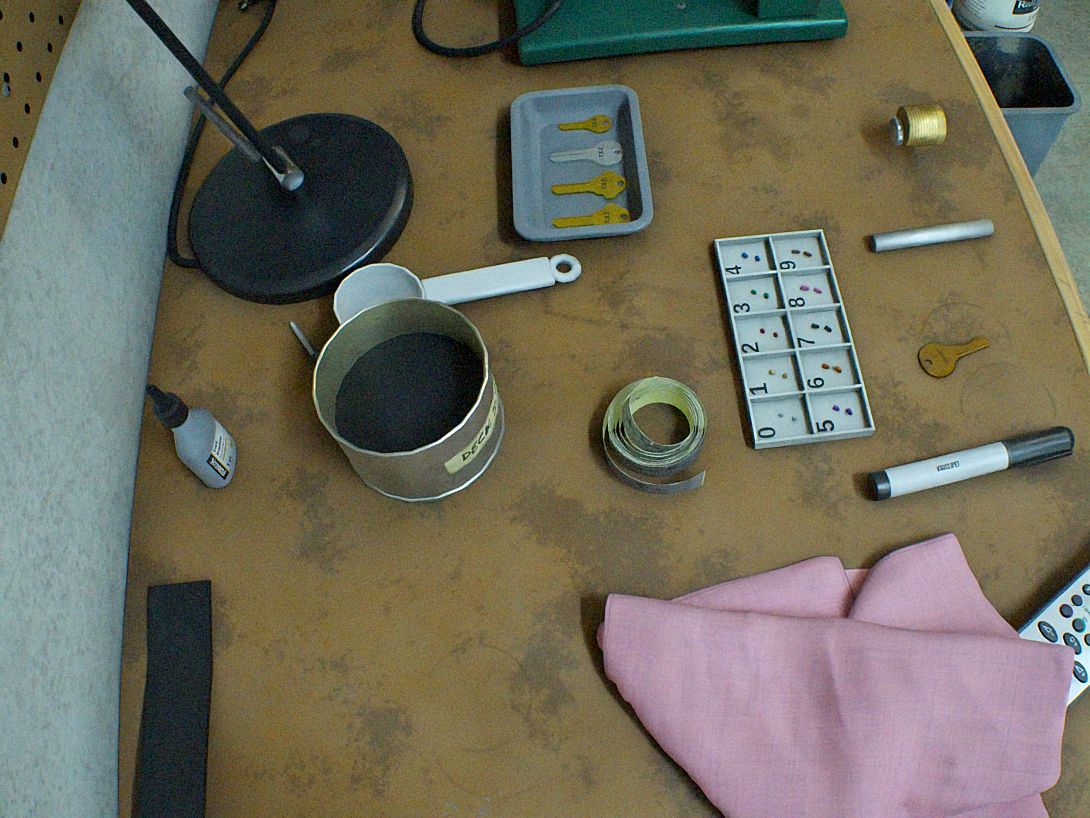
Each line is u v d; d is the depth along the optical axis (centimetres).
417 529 56.3
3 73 42.4
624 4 70.5
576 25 69.8
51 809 43.4
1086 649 46.8
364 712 51.8
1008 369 57.1
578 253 63.9
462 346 57.5
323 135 68.7
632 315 61.3
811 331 59.3
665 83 70.2
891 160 65.1
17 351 47.0
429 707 51.6
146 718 51.5
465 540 55.7
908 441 55.7
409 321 57.1
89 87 56.4
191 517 58.1
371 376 57.1
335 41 76.2
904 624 49.6
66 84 53.2
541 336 61.3
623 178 65.6
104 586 54.0
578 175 66.4
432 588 54.6
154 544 57.5
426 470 53.3
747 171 65.7
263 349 63.0
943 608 50.2
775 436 56.4
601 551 54.7
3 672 41.8
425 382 56.6
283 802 49.8
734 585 52.5
